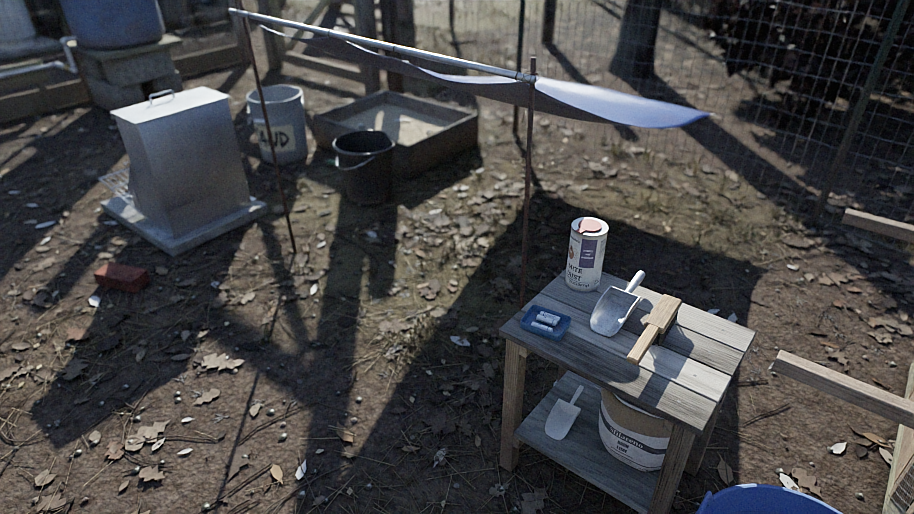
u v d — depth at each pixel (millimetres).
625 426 1324
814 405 1777
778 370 1270
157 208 2497
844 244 2541
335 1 7028
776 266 2404
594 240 1355
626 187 3018
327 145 3459
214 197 2613
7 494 1546
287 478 1580
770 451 1637
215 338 2061
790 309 2166
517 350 1337
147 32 3877
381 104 3815
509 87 1472
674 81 4536
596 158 3327
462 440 1680
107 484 1570
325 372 1916
